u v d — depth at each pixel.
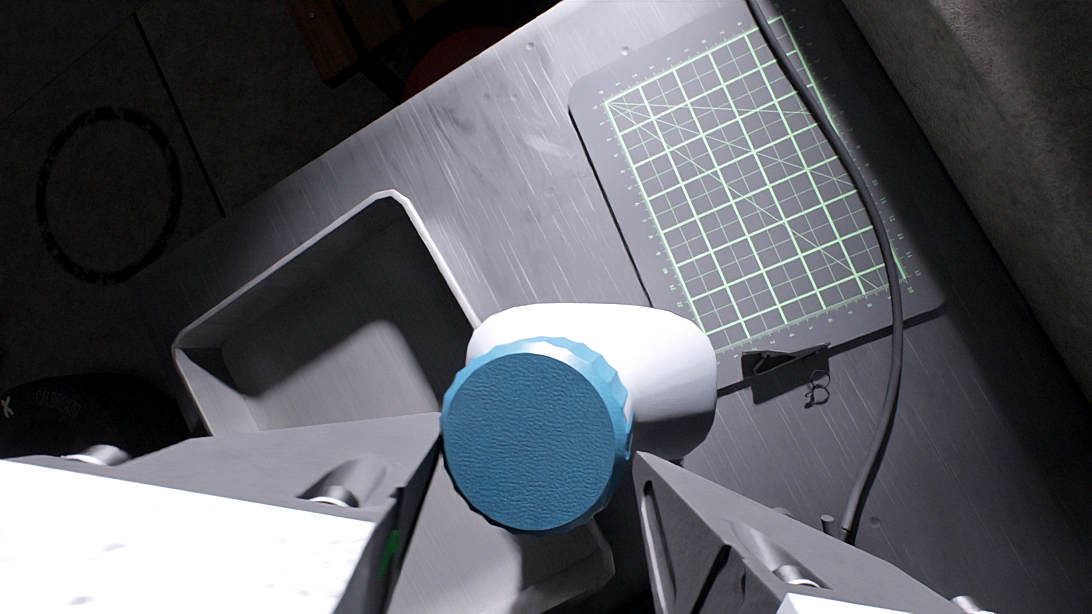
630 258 0.320
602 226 0.324
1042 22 0.227
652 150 0.316
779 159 0.302
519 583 0.325
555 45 0.331
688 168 0.311
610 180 0.320
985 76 0.233
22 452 1.426
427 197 0.347
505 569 0.329
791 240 0.300
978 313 0.283
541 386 0.089
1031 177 0.234
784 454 0.302
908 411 0.289
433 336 0.340
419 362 0.342
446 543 0.337
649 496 0.106
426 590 0.339
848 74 0.295
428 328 0.341
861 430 0.294
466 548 0.334
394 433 0.089
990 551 0.281
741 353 0.304
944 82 0.253
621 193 0.319
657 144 0.315
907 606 0.061
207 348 0.356
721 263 0.307
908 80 0.275
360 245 0.345
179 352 0.338
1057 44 0.226
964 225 0.285
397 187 0.351
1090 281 0.231
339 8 0.850
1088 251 0.226
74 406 1.227
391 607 0.344
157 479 0.052
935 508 0.286
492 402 0.091
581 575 0.299
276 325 0.363
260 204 0.371
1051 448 0.276
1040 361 0.277
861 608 0.055
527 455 0.089
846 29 0.298
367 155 0.356
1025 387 0.279
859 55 0.296
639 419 0.121
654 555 0.096
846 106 0.295
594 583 0.284
